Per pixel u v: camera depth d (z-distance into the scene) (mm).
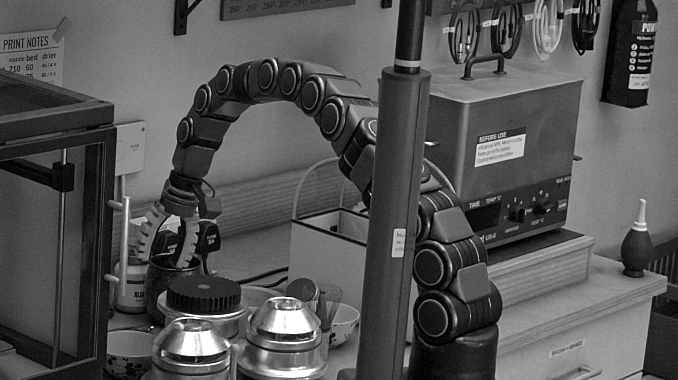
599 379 3086
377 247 1940
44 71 2769
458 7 3448
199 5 2993
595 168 4076
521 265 2913
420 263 2025
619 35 3944
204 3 3001
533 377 2919
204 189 3110
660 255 4238
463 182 2812
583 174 4043
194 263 2739
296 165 3281
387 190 1920
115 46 2872
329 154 3345
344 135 2109
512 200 2924
